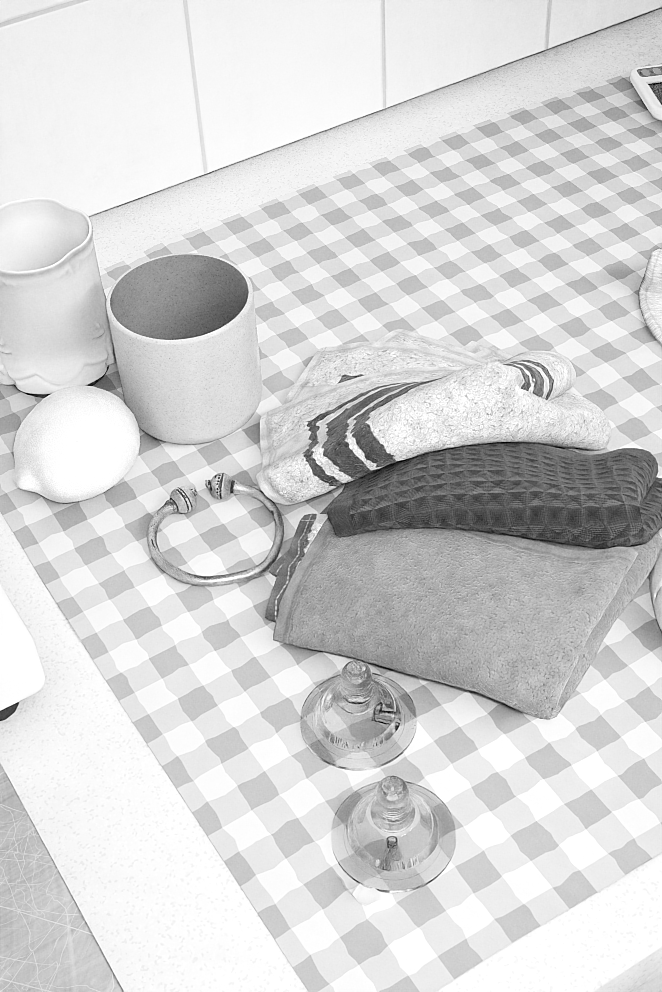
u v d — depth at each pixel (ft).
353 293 2.923
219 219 3.134
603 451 2.567
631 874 1.980
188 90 3.093
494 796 2.073
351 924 1.940
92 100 2.980
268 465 2.503
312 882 1.988
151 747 2.158
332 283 2.950
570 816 2.040
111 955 1.927
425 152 3.284
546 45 3.582
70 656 2.292
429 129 3.358
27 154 2.976
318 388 2.668
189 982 1.896
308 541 2.373
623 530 2.129
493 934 1.923
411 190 3.176
